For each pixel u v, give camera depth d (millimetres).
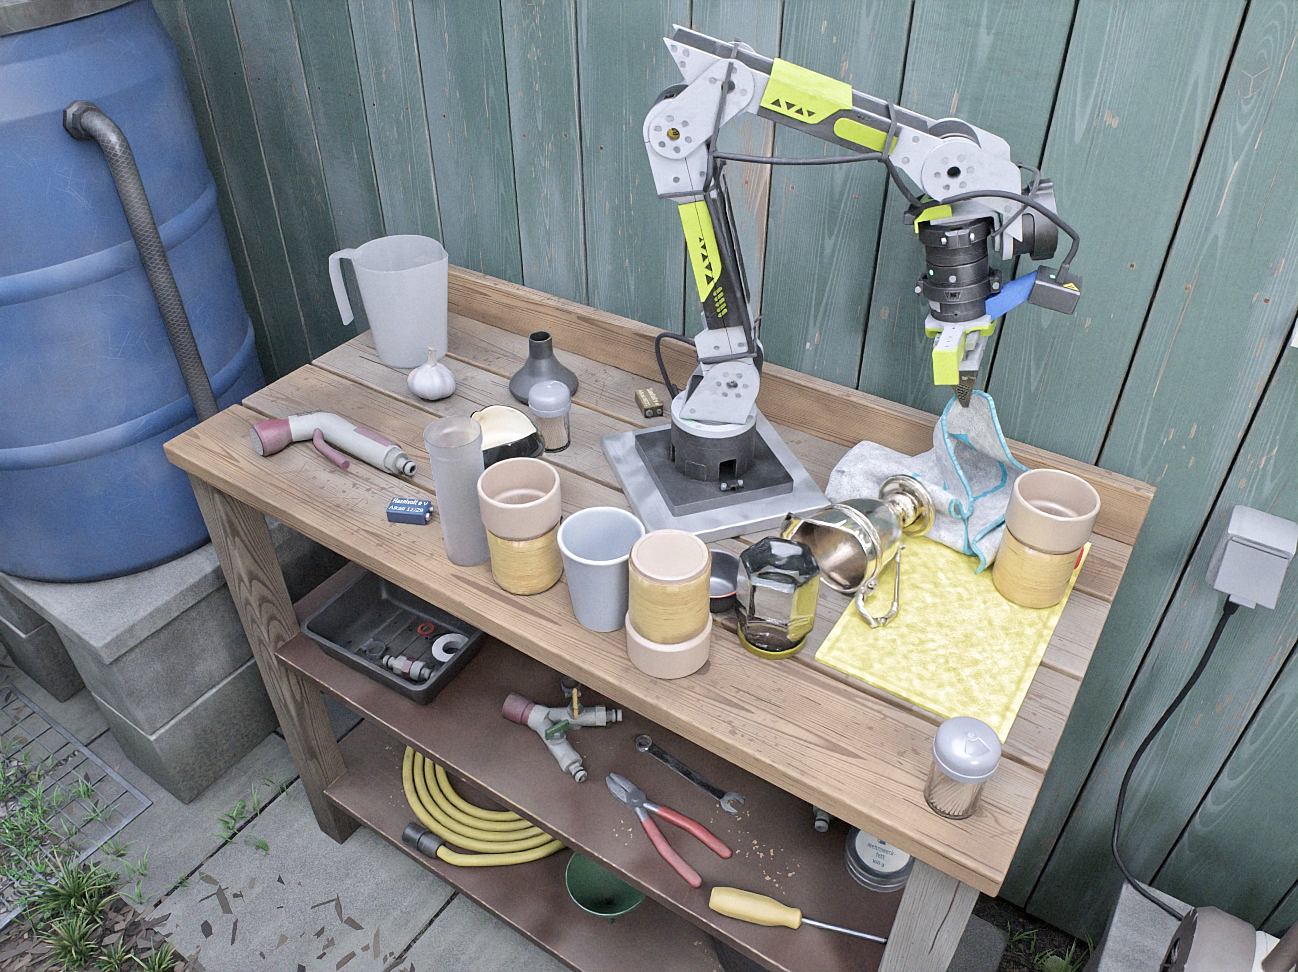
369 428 1204
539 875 1461
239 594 1324
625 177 1232
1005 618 928
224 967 1502
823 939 1034
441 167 1406
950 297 893
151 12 1332
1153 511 1059
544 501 897
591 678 893
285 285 1798
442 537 1036
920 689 859
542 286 1415
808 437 1182
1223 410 959
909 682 865
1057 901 1475
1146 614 1130
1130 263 939
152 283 1291
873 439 1135
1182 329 942
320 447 1131
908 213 876
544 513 904
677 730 857
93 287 1299
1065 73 883
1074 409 1051
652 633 847
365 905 1588
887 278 1097
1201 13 798
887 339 1138
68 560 1504
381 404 1248
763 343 1244
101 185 1254
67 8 1151
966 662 884
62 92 1175
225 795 1758
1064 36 867
